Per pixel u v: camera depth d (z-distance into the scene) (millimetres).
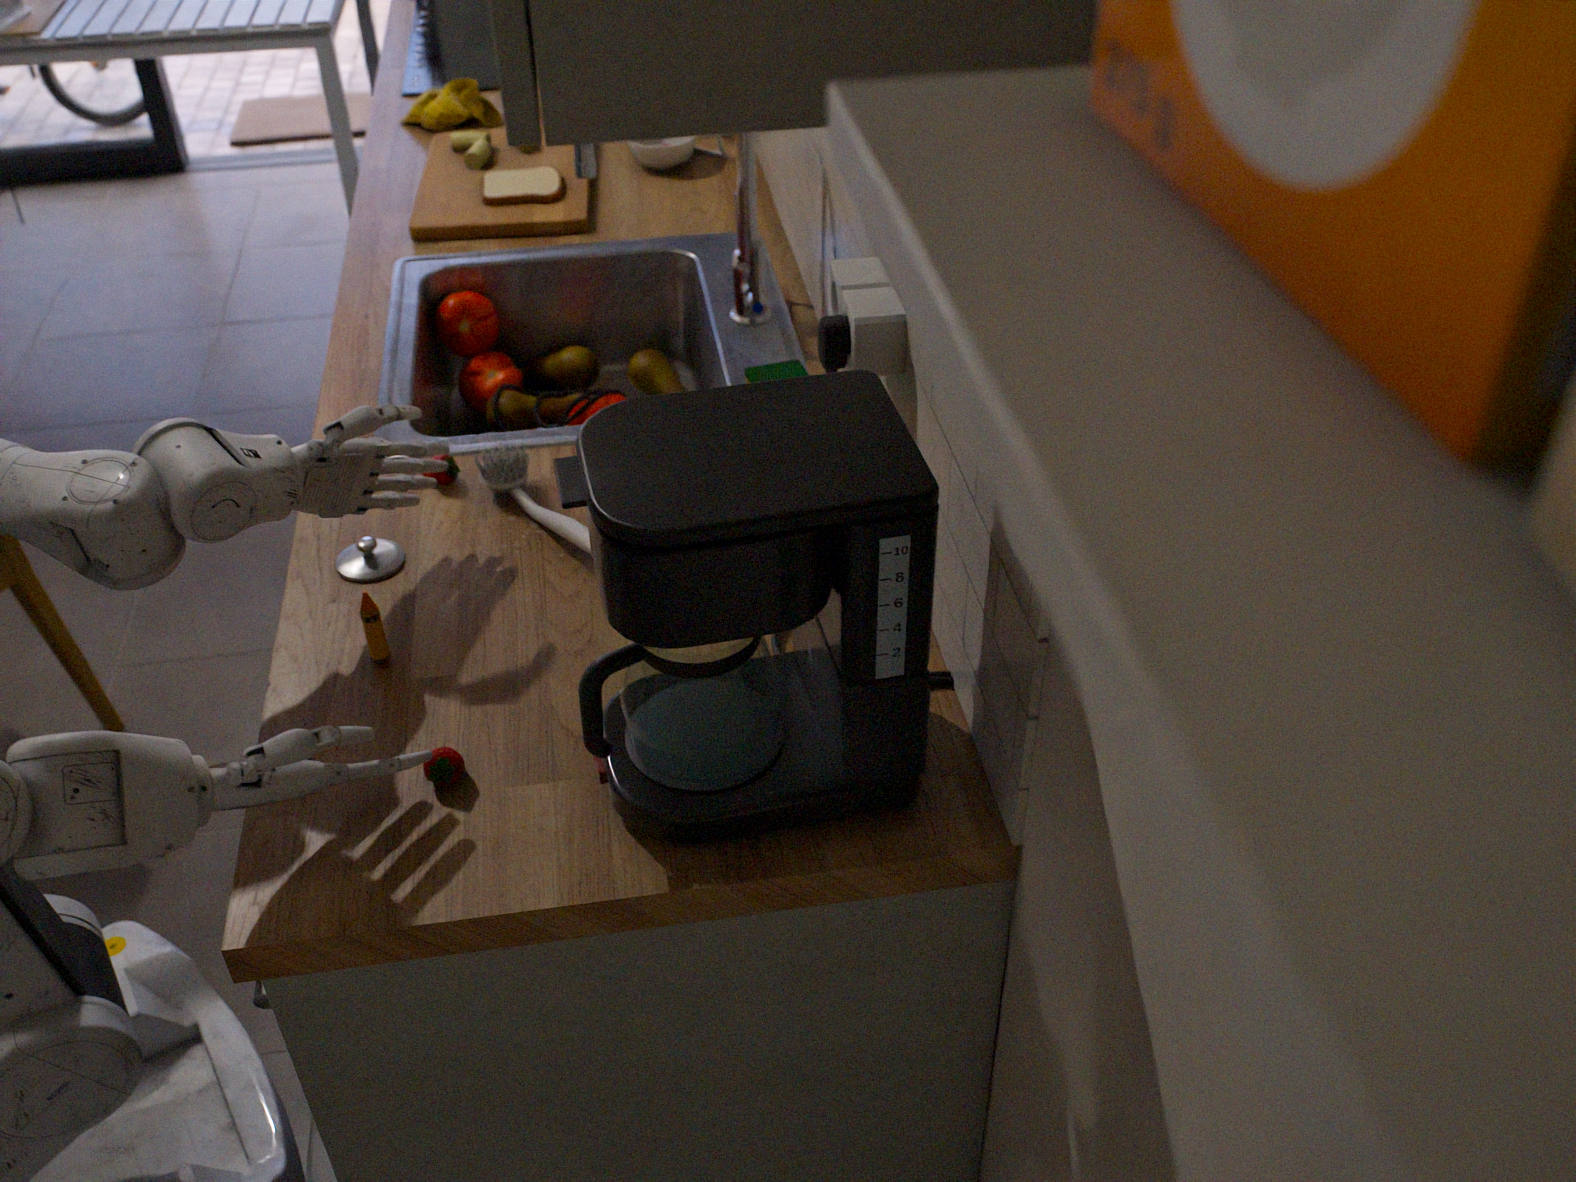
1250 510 264
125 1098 1467
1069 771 1033
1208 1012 819
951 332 322
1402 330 286
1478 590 245
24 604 2425
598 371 2064
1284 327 318
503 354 2023
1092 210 366
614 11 758
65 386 3571
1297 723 221
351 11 5885
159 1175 1620
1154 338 314
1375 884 196
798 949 1216
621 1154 1357
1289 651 234
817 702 1224
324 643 1387
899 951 1239
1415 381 284
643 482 1026
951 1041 1331
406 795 1231
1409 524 260
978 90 433
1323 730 220
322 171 4601
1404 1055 176
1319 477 272
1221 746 217
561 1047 1245
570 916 1146
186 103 5089
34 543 1245
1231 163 343
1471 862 199
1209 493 269
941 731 1285
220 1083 1687
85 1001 1424
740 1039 1278
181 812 1060
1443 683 227
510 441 1655
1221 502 266
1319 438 283
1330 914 192
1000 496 297
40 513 1202
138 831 1040
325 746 1088
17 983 1365
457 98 2382
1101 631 244
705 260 2013
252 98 5053
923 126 411
